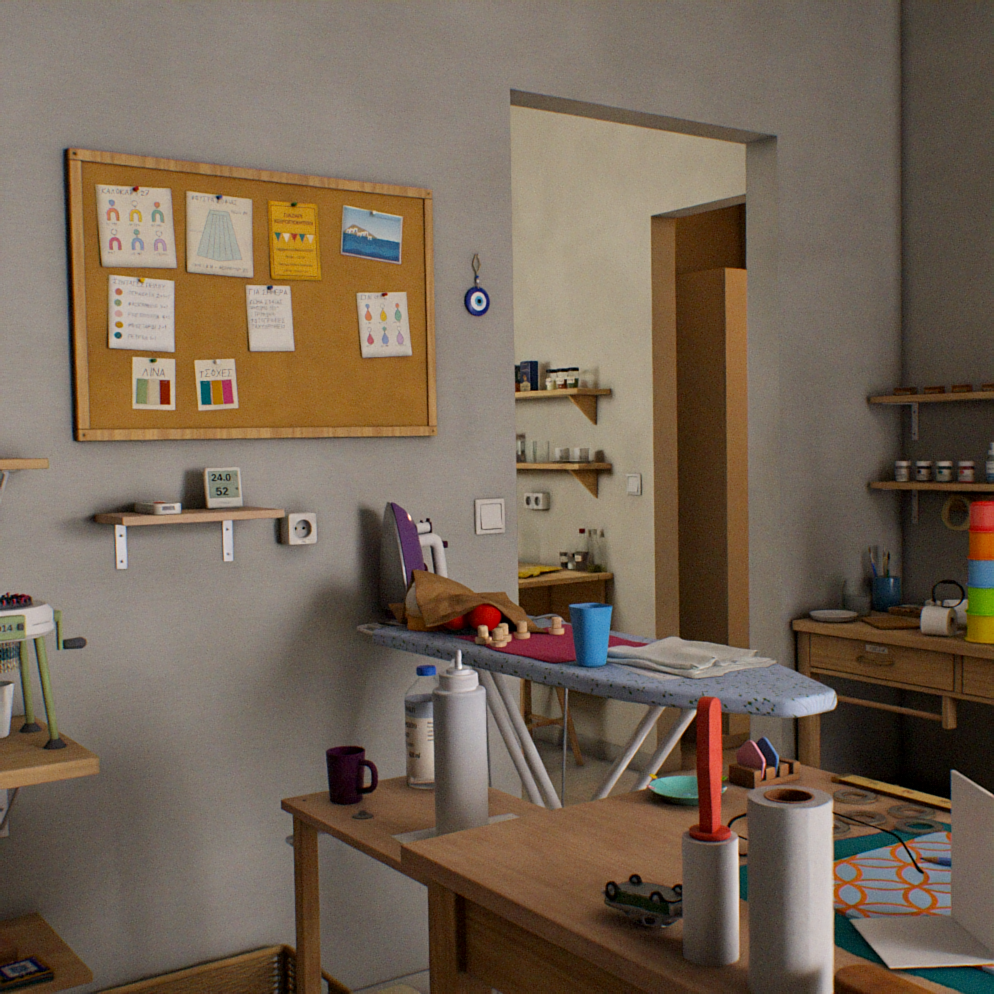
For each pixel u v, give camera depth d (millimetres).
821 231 3594
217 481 2505
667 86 3247
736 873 1032
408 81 2810
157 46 2484
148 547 2501
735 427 5110
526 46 2990
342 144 2721
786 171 3506
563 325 5159
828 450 3637
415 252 2816
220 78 2559
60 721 2413
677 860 1282
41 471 2380
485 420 2953
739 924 1112
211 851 2595
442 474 2889
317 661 2721
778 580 3544
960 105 3611
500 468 2981
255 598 2635
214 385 2554
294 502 2680
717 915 1023
